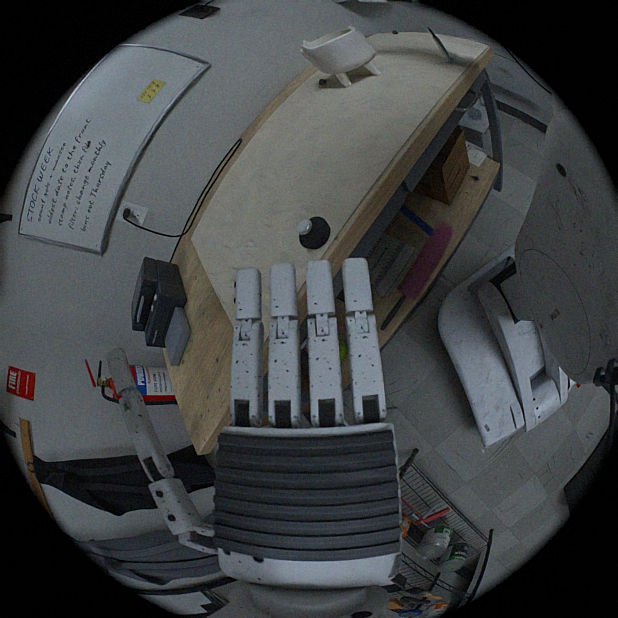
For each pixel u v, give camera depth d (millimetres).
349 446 78
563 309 89
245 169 480
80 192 334
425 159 337
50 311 430
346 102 306
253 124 547
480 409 507
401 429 986
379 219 382
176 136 459
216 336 428
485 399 503
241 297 120
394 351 1085
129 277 659
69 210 334
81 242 435
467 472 708
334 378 102
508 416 438
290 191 351
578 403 367
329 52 206
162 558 183
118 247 565
